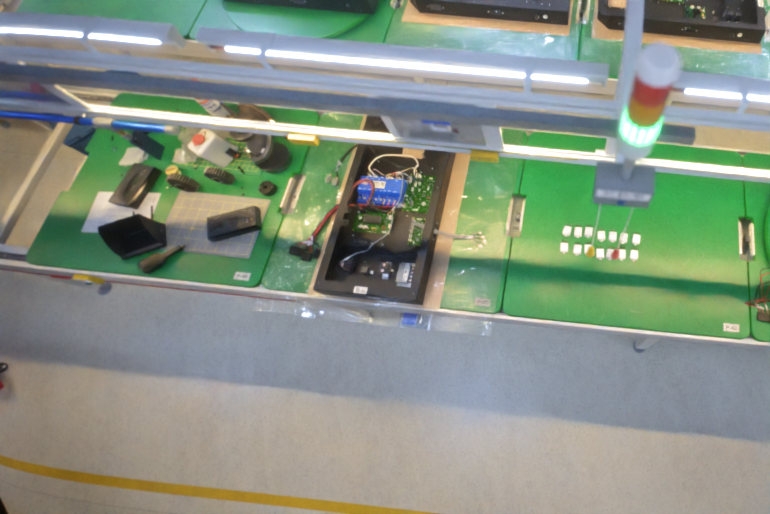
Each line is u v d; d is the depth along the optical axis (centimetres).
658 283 203.3
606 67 119.4
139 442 246.4
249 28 247.5
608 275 204.2
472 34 254.4
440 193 206.5
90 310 272.0
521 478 243.9
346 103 104.9
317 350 266.2
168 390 256.4
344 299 197.3
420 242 207.5
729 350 271.3
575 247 207.0
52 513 232.6
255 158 208.7
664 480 244.9
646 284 203.0
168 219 209.4
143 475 240.6
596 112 121.8
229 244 205.5
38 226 291.1
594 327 196.1
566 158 145.3
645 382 263.6
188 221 209.2
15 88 141.2
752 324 197.3
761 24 247.9
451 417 254.4
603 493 242.0
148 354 263.4
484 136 141.0
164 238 204.4
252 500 237.3
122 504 235.5
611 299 200.2
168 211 211.2
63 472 240.0
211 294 277.1
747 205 218.5
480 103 123.1
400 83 120.5
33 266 200.7
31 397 253.3
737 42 255.8
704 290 202.5
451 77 255.9
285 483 240.5
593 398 259.8
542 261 206.0
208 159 209.4
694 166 146.0
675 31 253.6
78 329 267.8
